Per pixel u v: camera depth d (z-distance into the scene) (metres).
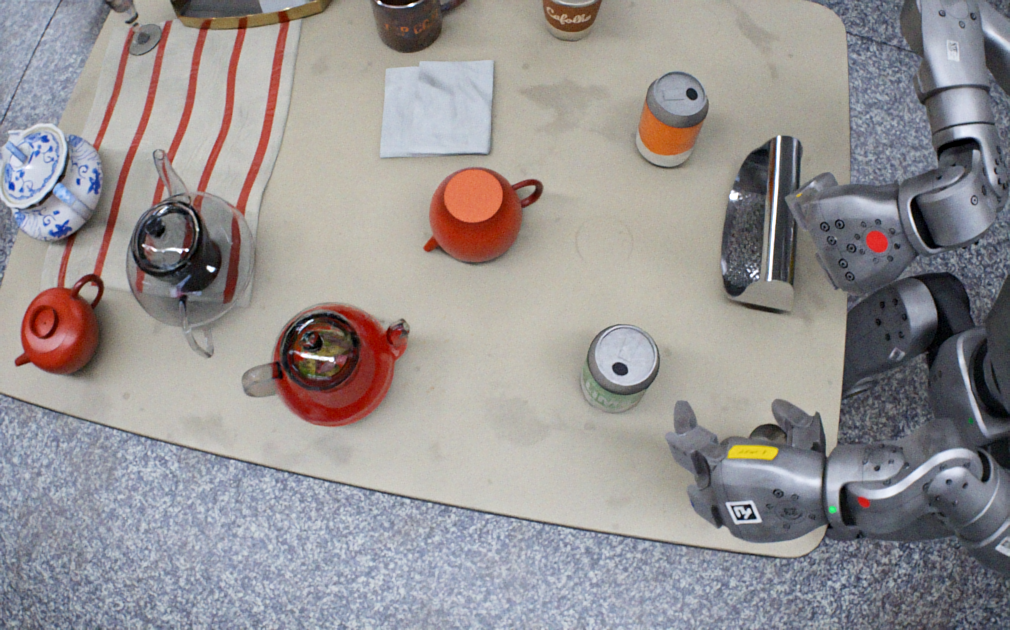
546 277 0.882
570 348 0.860
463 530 1.526
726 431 0.834
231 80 0.958
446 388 0.849
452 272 0.885
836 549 1.504
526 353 0.859
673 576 1.497
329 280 0.883
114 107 0.951
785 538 0.583
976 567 1.479
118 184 0.921
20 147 0.782
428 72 0.954
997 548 0.515
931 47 0.541
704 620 1.472
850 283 0.618
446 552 1.515
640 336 0.748
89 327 0.813
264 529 1.526
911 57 1.830
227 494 1.545
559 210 0.904
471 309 0.873
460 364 0.856
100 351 0.862
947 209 0.519
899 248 0.571
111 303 0.878
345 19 0.982
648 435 0.834
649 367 0.740
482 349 0.860
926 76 0.552
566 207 0.905
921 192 0.537
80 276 0.887
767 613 1.473
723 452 0.586
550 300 0.875
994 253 1.679
